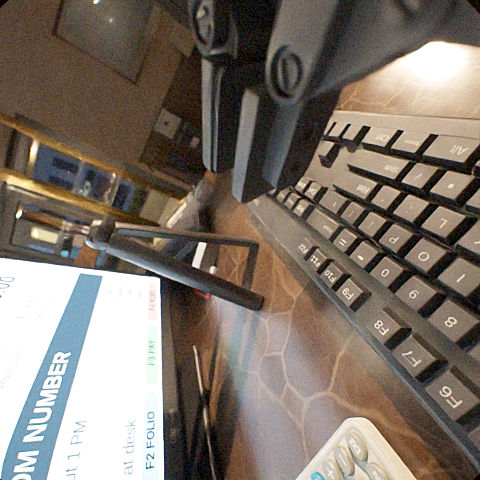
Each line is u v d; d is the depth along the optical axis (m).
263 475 0.186
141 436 0.225
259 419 0.208
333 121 0.221
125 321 0.328
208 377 0.296
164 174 2.967
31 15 1.958
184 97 2.590
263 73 0.072
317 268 0.181
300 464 0.165
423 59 0.187
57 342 0.269
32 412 0.210
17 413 0.205
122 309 0.344
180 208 0.570
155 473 0.207
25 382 0.226
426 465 0.113
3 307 0.279
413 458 0.118
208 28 0.061
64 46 2.124
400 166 0.151
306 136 0.069
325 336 0.182
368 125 0.192
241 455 0.211
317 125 0.067
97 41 2.160
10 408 0.206
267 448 0.191
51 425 0.207
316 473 0.139
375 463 0.120
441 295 0.116
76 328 0.292
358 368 0.154
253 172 0.077
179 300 0.465
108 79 2.334
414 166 0.144
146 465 0.209
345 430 0.136
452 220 0.119
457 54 0.165
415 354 0.114
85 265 0.489
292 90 0.052
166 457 0.219
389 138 0.164
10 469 0.174
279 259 0.256
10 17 1.918
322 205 0.198
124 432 0.223
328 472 0.133
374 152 0.177
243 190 0.081
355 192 0.174
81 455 0.198
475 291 0.104
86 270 0.381
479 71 0.149
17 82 2.159
